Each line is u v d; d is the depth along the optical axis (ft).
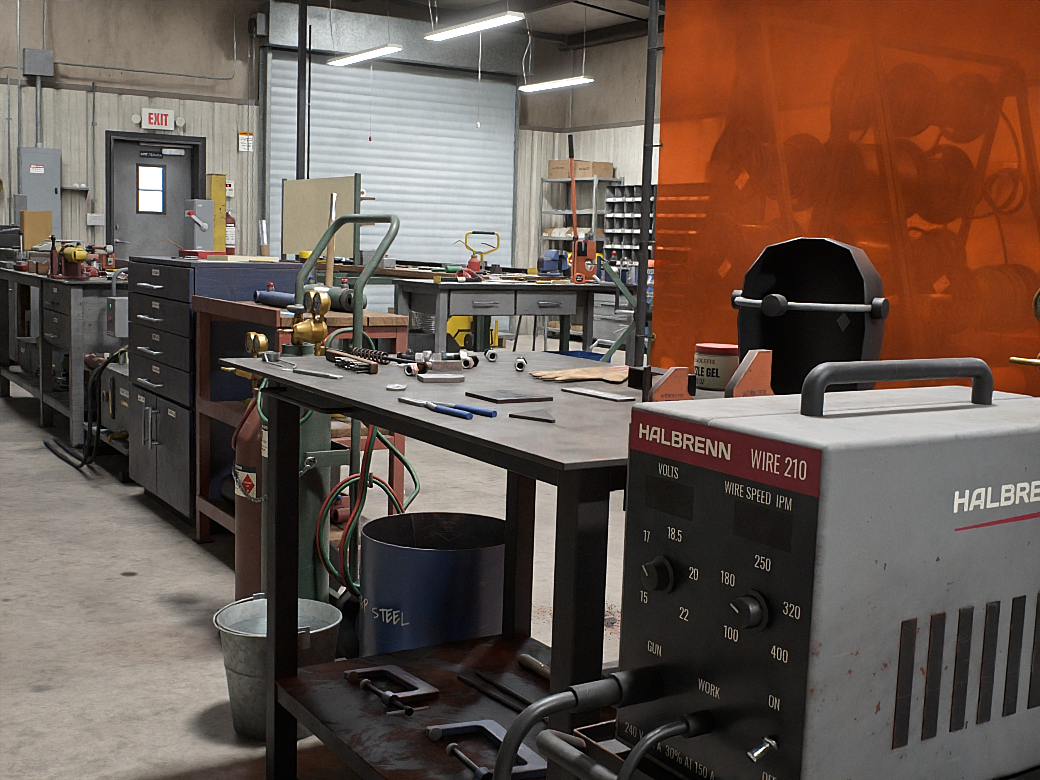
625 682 3.875
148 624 11.472
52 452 20.070
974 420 3.877
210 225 20.126
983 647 3.787
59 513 15.801
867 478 3.409
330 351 7.947
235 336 14.767
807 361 6.476
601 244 46.573
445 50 44.267
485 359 8.432
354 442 10.354
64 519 15.486
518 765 6.778
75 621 11.479
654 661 3.978
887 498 3.464
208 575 13.188
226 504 14.306
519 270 28.642
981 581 3.745
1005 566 3.802
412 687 7.809
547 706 3.737
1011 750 3.939
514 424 5.476
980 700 3.809
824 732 3.438
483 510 16.835
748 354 5.416
